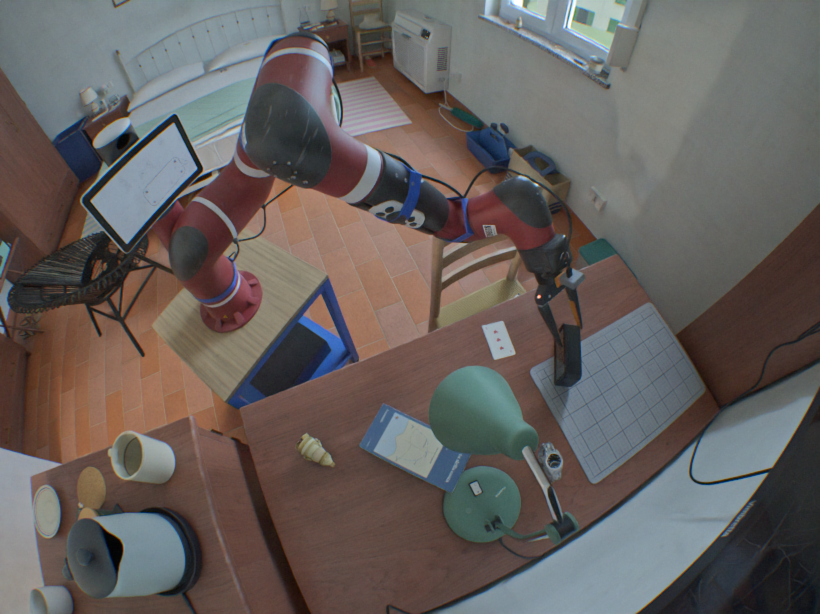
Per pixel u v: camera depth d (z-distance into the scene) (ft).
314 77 1.168
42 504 1.322
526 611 1.273
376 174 1.464
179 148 1.807
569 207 6.345
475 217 2.037
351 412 2.342
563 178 6.033
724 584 0.452
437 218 1.895
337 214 6.559
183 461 1.620
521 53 5.402
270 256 3.339
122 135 1.494
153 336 5.312
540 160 6.438
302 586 1.760
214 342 2.887
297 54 1.132
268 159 1.152
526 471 2.135
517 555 1.845
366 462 2.180
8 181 4.422
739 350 2.048
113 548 1.141
